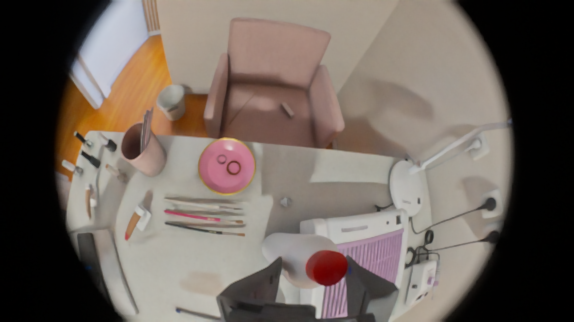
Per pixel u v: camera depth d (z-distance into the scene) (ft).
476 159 0.929
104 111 3.152
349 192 1.296
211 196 1.052
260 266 0.944
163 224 0.881
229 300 0.238
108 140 0.828
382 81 2.639
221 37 2.761
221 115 2.423
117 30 2.658
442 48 1.208
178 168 1.059
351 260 0.408
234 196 1.091
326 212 1.191
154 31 4.682
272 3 2.165
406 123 2.132
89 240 0.515
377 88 2.800
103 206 0.732
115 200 0.799
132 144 0.845
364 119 3.239
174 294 0.687
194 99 4.107
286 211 1.133
